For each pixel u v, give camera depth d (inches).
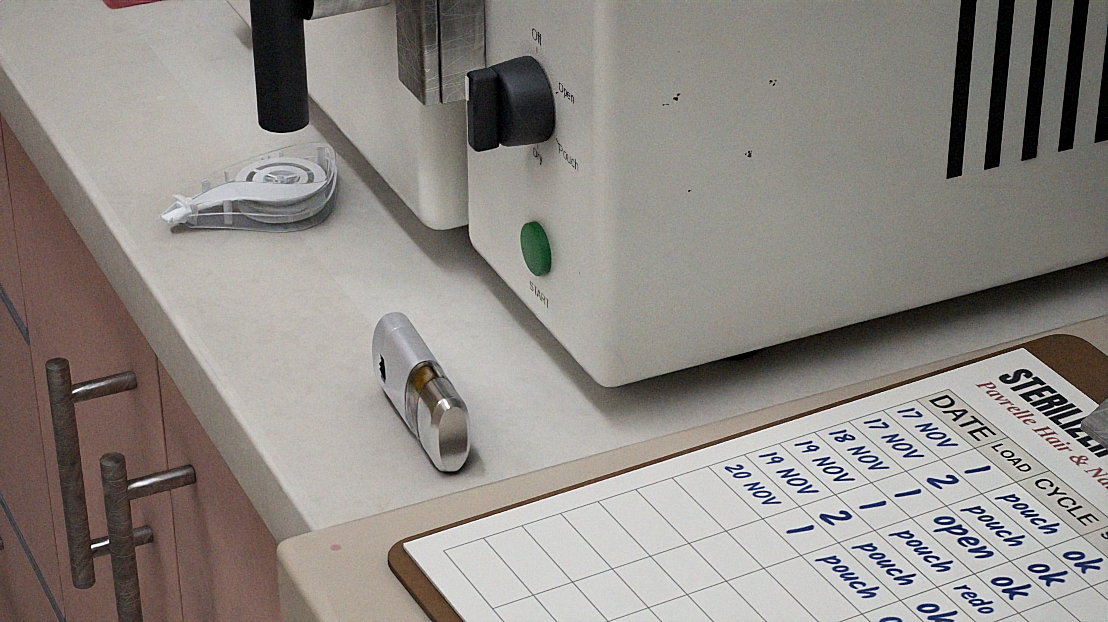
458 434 38.93
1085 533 36.92
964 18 39.42
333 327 43.09
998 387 40.24
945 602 35.56
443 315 43.41
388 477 39.31
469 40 40.69
